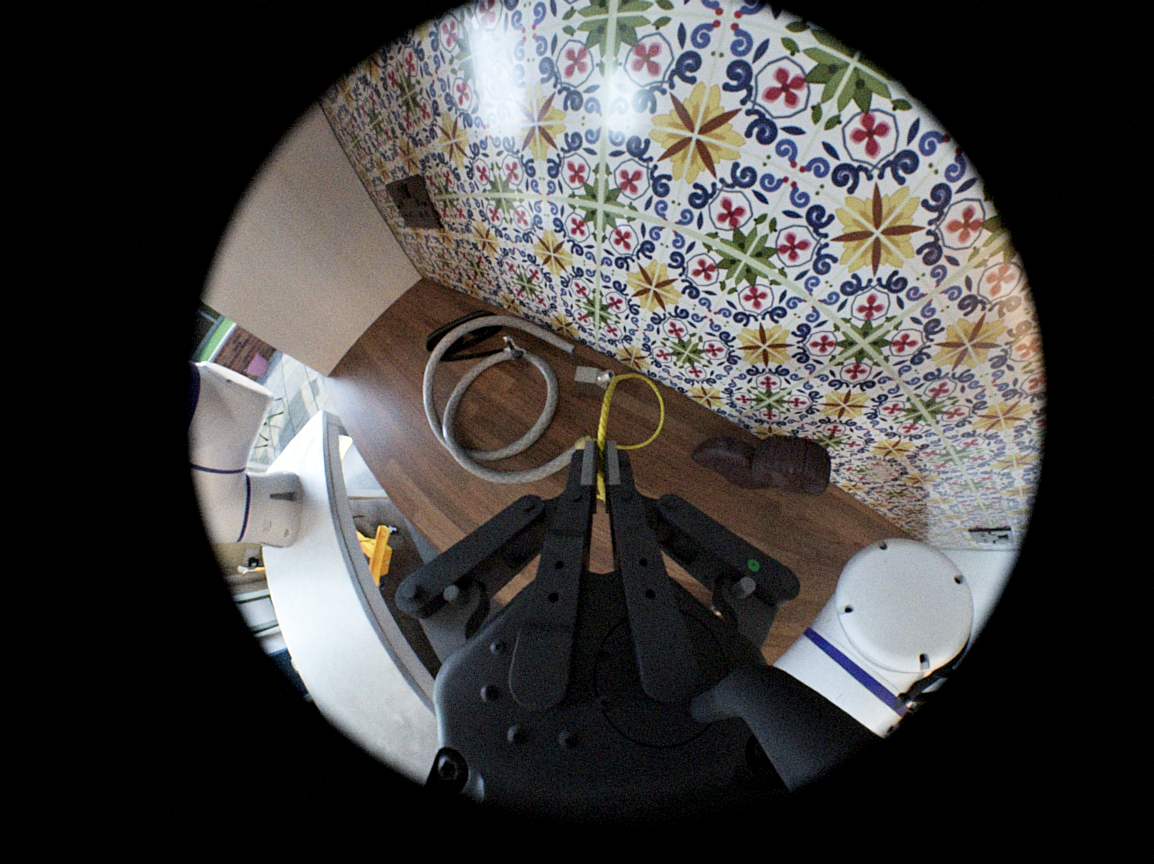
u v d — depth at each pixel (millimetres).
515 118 70
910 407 96
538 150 93
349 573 156
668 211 110
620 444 264
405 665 121
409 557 752
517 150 94
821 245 76
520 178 118
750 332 160
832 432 186
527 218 156
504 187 129
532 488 231
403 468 213
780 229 84
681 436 276
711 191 86
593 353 315
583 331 289
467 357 263
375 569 600
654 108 54
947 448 79
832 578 194
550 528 69
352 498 445
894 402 107
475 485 222
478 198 145
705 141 62
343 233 157
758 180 68
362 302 265
